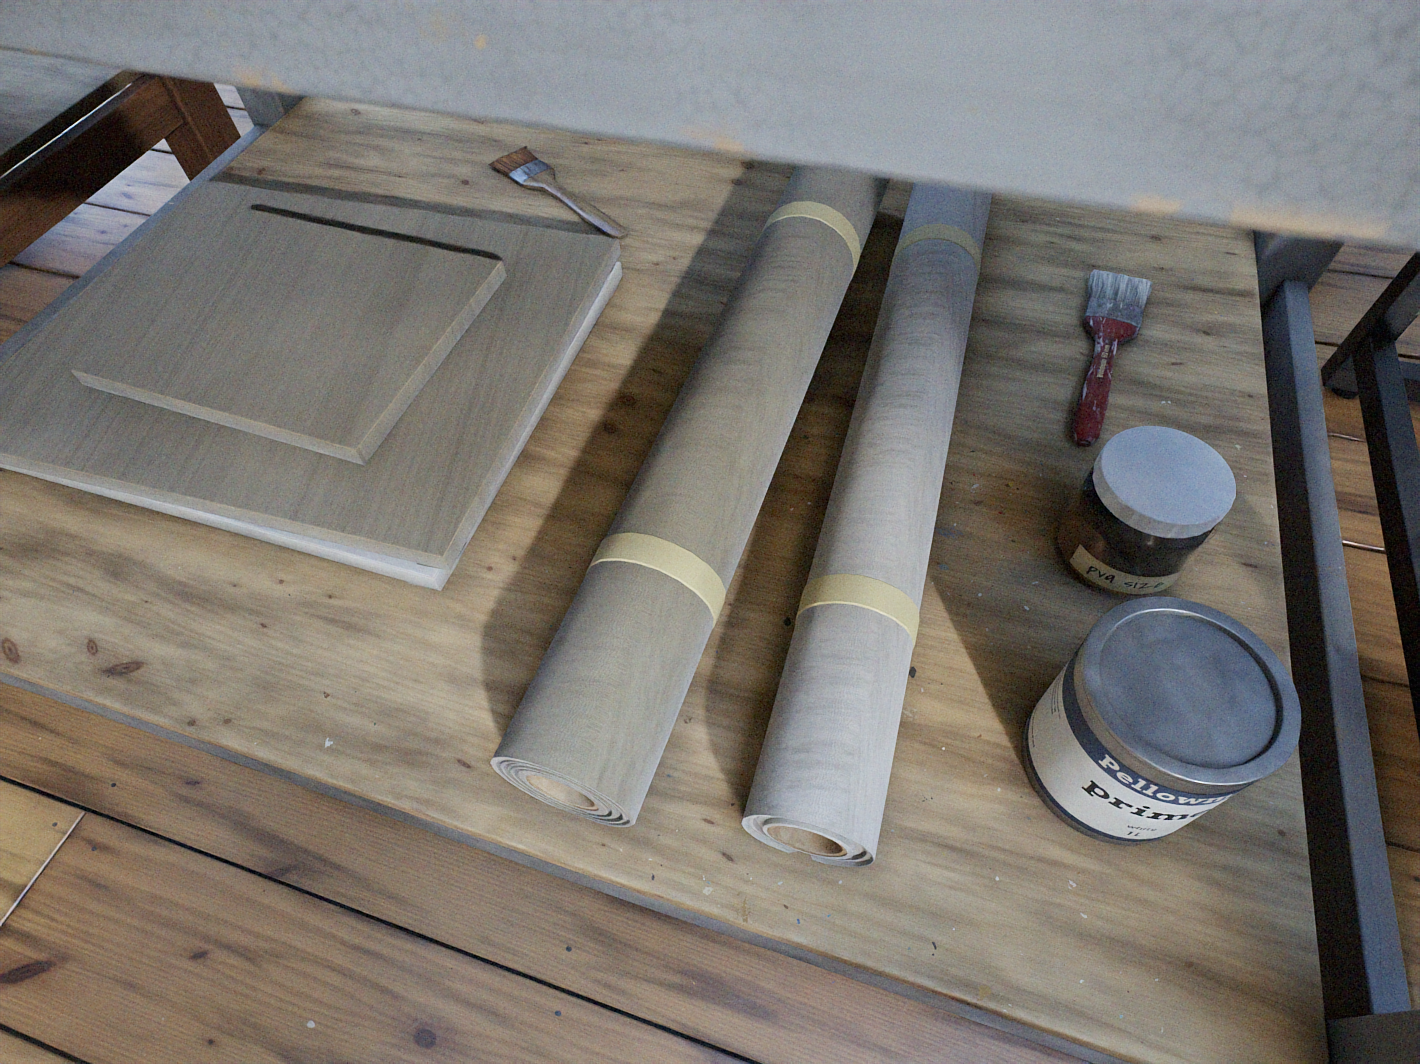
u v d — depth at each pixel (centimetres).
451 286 77.5
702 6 8.4
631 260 89.0
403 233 86.3
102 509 72.1
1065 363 77.5
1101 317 78.8
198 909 67.8
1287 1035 46.6
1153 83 7.7
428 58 9.8
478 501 66.2
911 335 69.4
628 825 52.3
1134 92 7.8
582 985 63.5
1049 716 51.1
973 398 75.4
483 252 83.8
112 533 70.5
